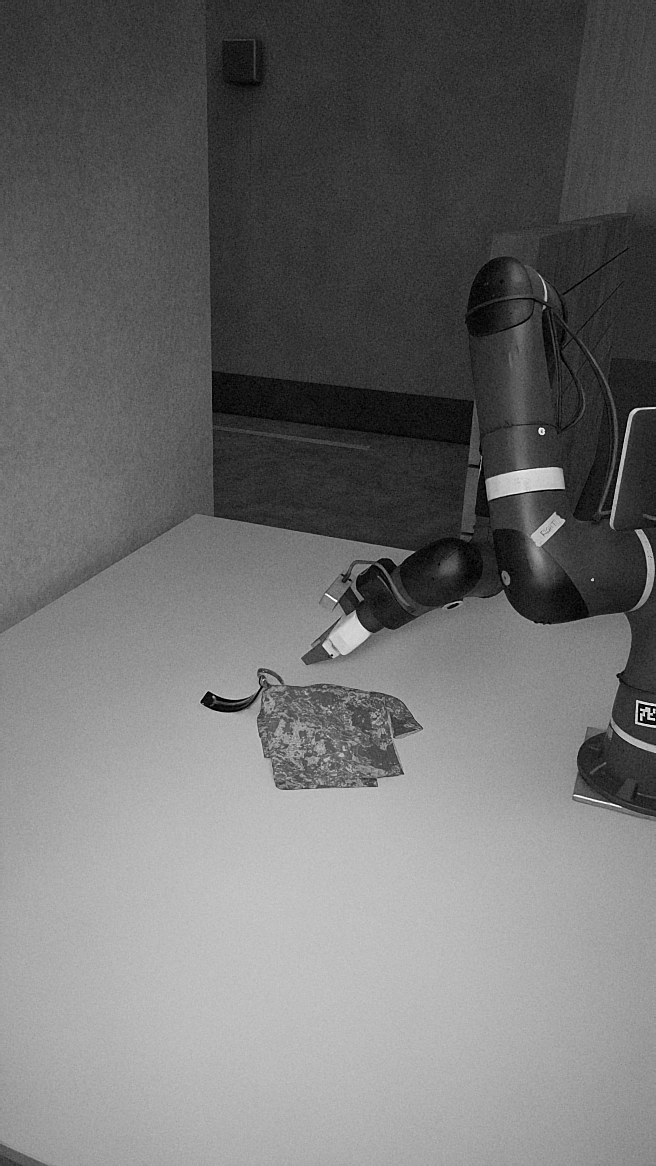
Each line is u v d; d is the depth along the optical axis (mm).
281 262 6562
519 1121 861
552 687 1613
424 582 1319
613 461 1253
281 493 5367
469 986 1002
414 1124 853
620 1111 874
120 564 2053
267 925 1072
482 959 1037
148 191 2012
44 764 1347
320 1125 849
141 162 1969
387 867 1170
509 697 1576
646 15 9056
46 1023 939
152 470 2238
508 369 1213
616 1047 939
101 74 1792
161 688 1560
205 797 1289
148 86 1946
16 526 1785
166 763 1360
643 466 1148
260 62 6073
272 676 1612
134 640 1718
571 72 5490
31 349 1735
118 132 1874
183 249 2194
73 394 1883
